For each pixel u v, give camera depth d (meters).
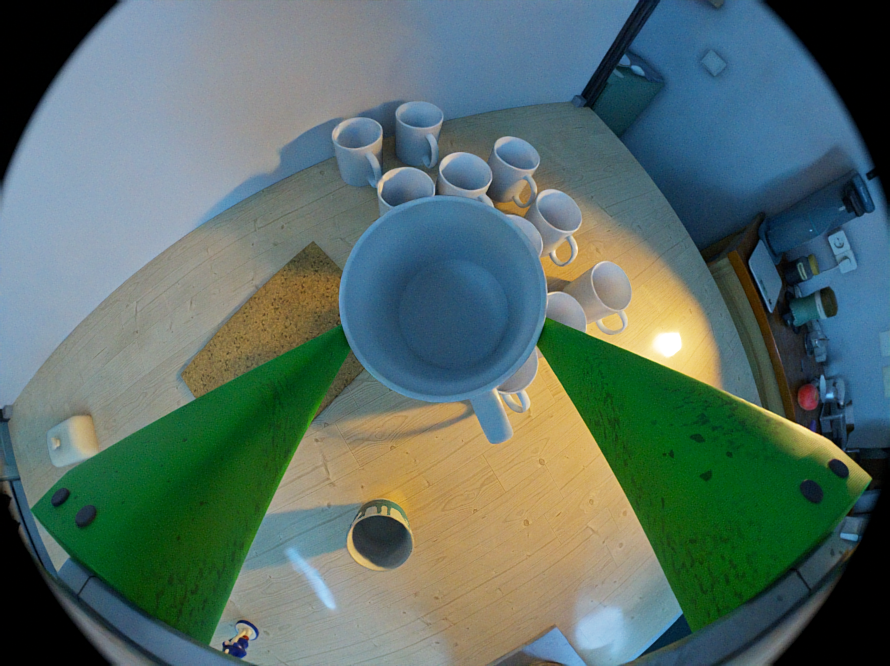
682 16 0.465
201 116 0.258
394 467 0.405
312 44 0.259
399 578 0.368
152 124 0.213
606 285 0.460
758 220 0.635
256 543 0.346
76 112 0.115
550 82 0.535
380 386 0.425
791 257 0.629
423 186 0.420
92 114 0.135
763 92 0.420
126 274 0.374
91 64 0.089
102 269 0.318
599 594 0.397
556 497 0.427
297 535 0.361
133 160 0.232
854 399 0.457
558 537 0.413
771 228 0.599
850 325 0.447
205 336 0.397
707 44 0.474
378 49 0.316
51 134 0.103
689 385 0.052
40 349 0.278
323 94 0.349
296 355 0.088
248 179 0.416
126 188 0.255
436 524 0.395
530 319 0.120
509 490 0.420
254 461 0.052
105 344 0.354
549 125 0.592
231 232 0.435
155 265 0.400
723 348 0.548
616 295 0.443
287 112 0.344
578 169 0.572
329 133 0.431
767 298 0.528
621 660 0.361
